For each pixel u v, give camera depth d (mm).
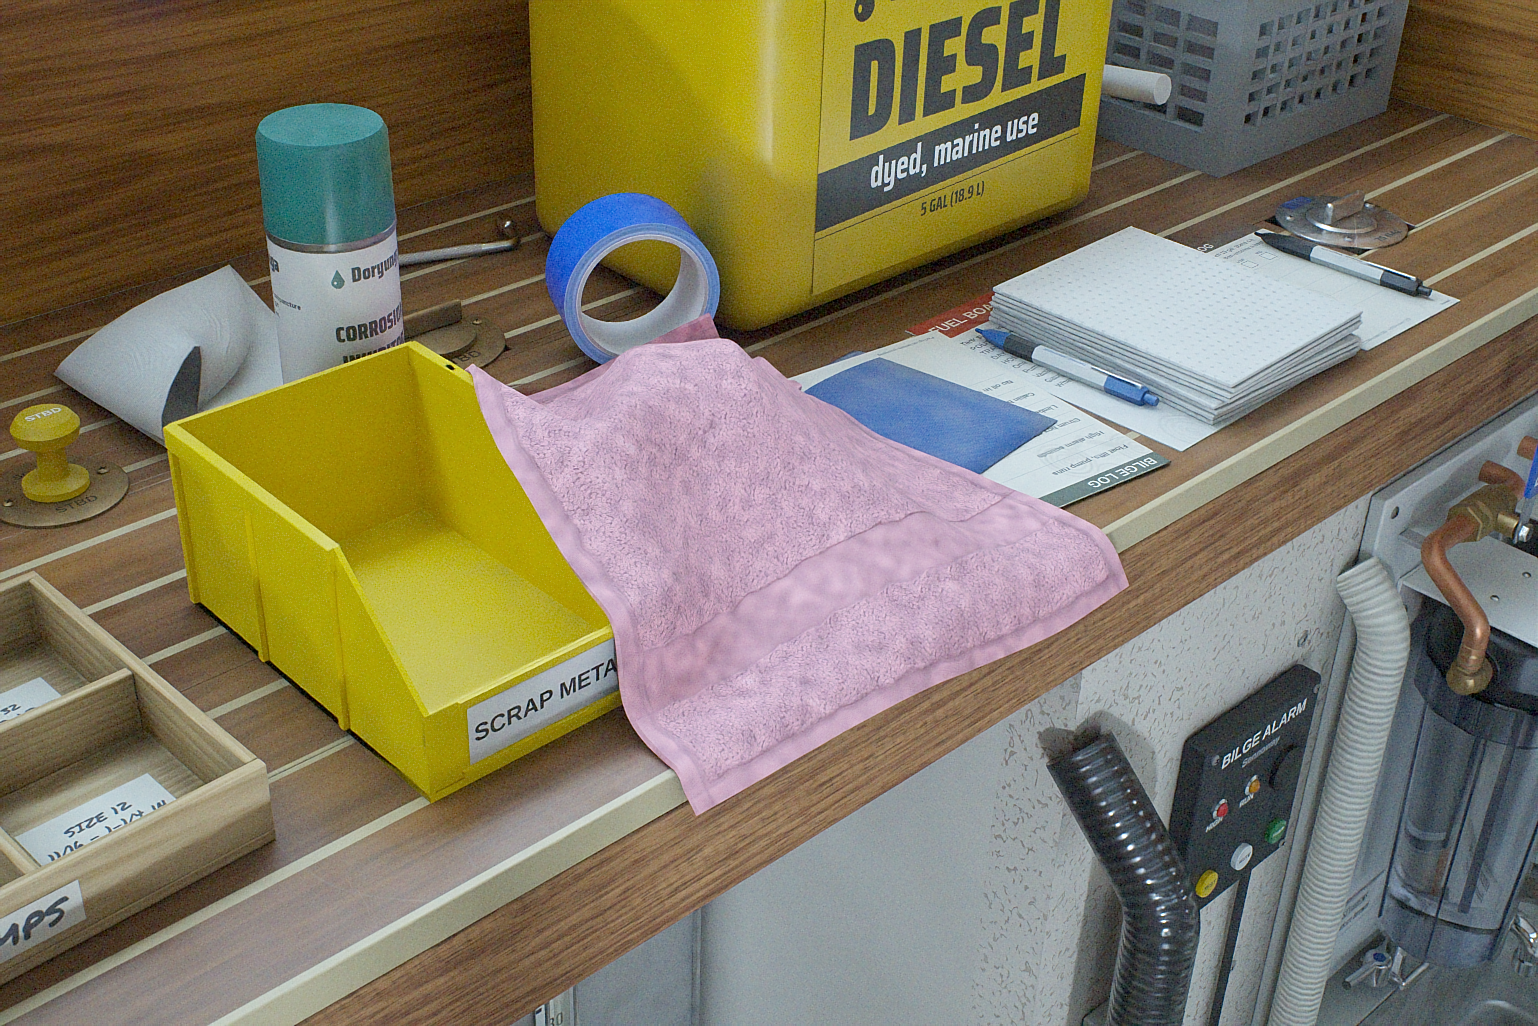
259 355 1143
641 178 1198
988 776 1158
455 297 1238
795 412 955
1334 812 1334
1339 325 1176
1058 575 982
